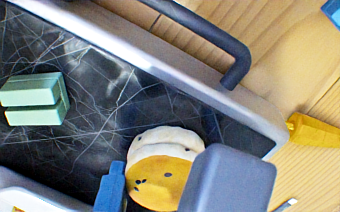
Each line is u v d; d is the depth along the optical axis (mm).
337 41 272
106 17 230
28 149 270
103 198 198
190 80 233
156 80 227
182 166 219
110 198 198
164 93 234
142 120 248
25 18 197
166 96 235
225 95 245
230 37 233
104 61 218
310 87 303
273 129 259
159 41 251
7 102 208
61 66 220
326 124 311
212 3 256
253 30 270
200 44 279
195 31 228
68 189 300
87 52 214
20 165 283
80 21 206
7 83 212
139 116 246
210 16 263
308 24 264
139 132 255
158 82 228
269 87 304
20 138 262
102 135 258
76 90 232
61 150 269
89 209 295
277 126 262
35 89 202
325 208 425
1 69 220
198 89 236
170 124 250
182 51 263
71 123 251
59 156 273
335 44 274
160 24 268
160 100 237
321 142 309
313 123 302
